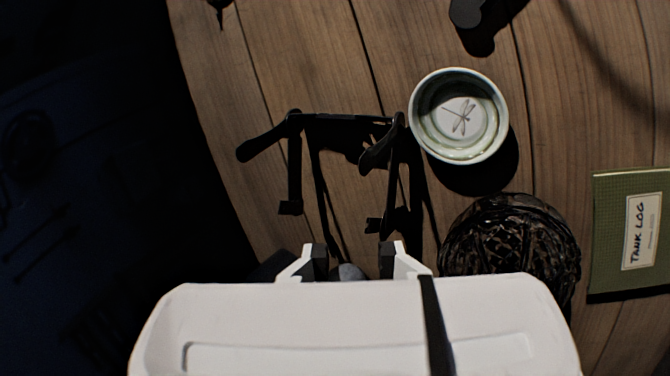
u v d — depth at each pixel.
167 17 1.105
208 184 1.783
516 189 0.271
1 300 0.585
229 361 0.099
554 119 0.213
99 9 1.156
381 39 0.237
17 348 0.641
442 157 0.265
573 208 0.251
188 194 1.695
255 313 0.117
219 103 0.354
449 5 0.191
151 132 1.514
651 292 0.240
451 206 0.315
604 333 0.306
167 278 1.702
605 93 0.172
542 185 0.255
